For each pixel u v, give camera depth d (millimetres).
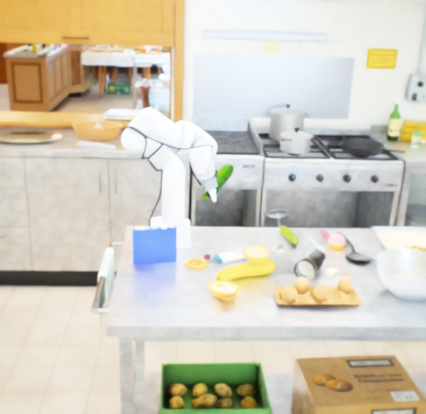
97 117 4099
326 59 3955
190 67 3930
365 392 2097
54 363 3006
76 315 3456
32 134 3719
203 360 3077
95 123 3801
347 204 4282
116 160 3480
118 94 10732
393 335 1726
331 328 1707
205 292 1867
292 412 2339
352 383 2143
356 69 3991
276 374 2582
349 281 1852
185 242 2199
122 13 3764
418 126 3860
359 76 4008
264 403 2255
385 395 2084
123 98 10357
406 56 3979
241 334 1699
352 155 3627
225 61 3925
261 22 3857
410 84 4001
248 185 3483
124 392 1793
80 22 3763
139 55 10026
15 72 8270
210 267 2038
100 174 3465
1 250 3634
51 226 3598
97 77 12461
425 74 4026
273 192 4221
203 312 1750
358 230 2405
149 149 2211
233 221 4280
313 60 3952
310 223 4317
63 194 3534
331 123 4107
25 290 3718
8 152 3419
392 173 3504
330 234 2355
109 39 3807
